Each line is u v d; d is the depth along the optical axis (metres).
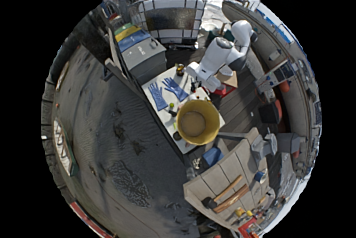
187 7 0.472
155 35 1.032
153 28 0.845
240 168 0.420
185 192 0.354
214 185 0.407
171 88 0.773
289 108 0.983
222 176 0.414
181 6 0.462
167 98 0.772
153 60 0.676
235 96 1.370
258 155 0.372
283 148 0.943
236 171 0.418
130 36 0.645
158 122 1.276
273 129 1.355
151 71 0.810
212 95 1.350
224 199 0.394
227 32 0.966
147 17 0.592
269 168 1.253
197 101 0.543
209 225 1.077
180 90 0.775
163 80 0.789
